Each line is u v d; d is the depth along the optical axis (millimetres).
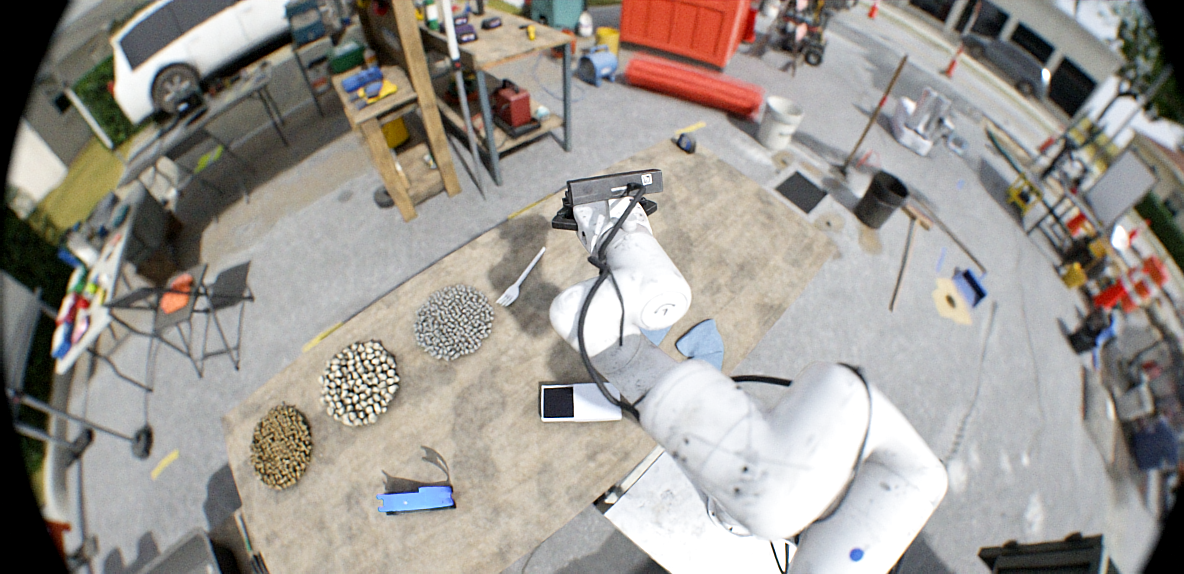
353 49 1780
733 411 255
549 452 740
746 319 941
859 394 211
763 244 1089
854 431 202
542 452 739
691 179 1232
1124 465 1090
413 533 613
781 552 644
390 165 1767
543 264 1004
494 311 918
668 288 378
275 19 3225
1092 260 2087
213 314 1356
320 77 2631
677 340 900
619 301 381
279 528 553
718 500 237
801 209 2395
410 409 764
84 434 881
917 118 2880
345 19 2393
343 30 2543
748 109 2813
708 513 697
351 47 1808
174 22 2050
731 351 889
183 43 2325
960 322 1913
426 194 2126
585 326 377
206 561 623
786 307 967
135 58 1853
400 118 2170
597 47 2867
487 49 1702
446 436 739
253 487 590
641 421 309
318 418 720
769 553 645
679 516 698
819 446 205
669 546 661
